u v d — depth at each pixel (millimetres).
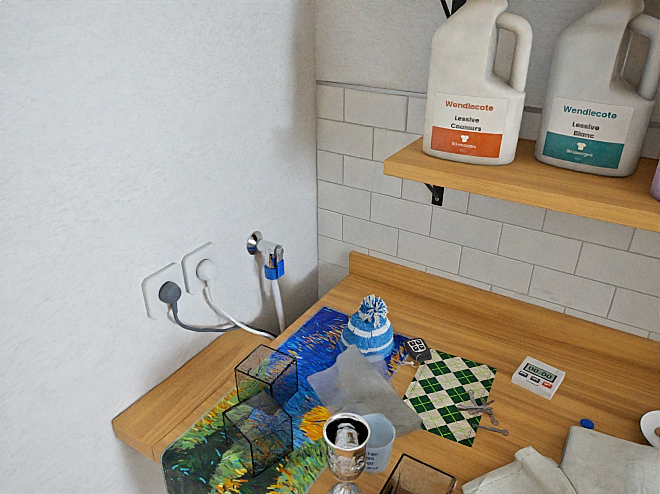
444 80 792
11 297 681
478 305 1133
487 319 1131
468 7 745
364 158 1156
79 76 682
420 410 897
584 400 921
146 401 922
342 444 737
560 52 756
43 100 650
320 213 1290
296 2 1019
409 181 1117
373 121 1105
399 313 1151
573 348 1045
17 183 649
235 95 941
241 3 895
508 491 751
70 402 805
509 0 875
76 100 687
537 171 802
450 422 874
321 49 1105
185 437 851
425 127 853
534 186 748
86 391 826
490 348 1046
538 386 930
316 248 1343
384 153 1122
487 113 783
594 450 757
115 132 749
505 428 866
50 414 779
